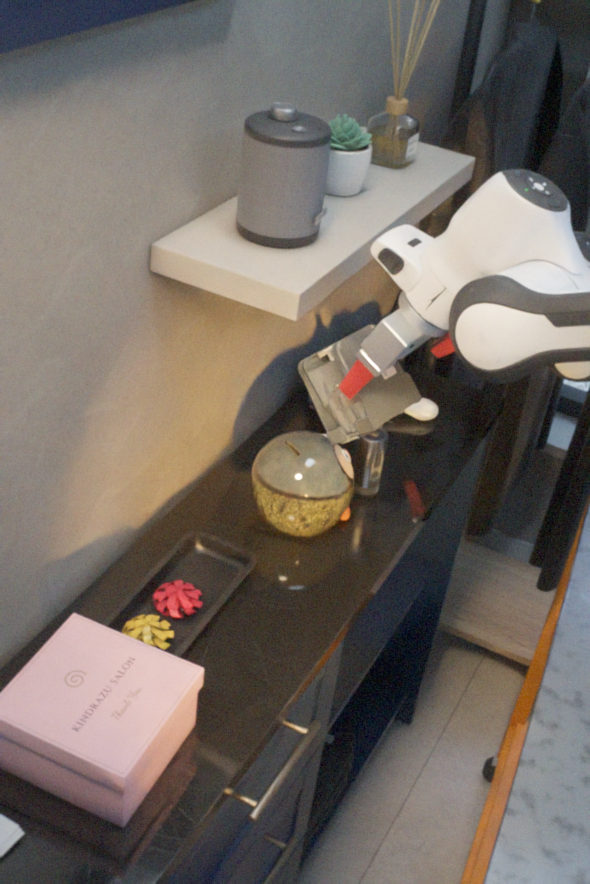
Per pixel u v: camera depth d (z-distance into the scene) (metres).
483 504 2.154
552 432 2.625
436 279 1.048
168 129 1.175
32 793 1.090
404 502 1.584
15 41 0.847
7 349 1.051
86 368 1.200
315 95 1.490
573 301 0.886
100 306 1.180
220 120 1.273
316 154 1.193
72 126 1.016
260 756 1.256
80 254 1.108
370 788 2.213
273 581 1.409
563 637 1.447
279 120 1.214
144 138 1.138
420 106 1.909
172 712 1.086
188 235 1.256
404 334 1.090
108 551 1.411
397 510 1.566
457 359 2.155
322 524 1.467
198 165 1.264
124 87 1.070
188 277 1.223
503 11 2.170
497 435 2.047
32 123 0.960
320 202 1.244
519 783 1.230
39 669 1.113
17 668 1.232
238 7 1.213
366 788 2.212
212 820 1.167
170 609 1.318
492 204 0.983
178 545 1.411
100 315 1.187
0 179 0.949
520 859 1.141
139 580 1.382
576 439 1.962
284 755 1.394
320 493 1.434
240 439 1.694
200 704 1.219
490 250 1.000
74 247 1.094
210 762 1.151
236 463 1.620
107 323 1.206
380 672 2.316
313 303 1.207
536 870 1.130
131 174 1.141
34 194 1.002
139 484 1.425
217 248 1.234
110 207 1.127
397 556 1.496
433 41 1.849
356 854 2.072
